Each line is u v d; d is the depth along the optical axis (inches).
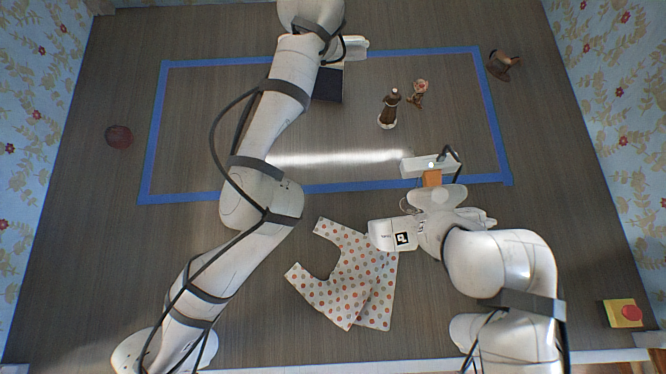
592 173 42.47
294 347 35.63
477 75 47.91
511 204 41.08
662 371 44.93
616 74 39.89
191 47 50.01
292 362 35.13
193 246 39.49
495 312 27.88
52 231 40.23
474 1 52.93
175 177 42.61
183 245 39.54
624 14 38.47
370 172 42.70
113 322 36.61
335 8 19.83
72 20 47.74
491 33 50.62
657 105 35.13
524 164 42.96
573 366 59.42
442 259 16.35
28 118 39.96
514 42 49.98
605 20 41.09
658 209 35.54
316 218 40.61
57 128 44.20
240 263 20.62
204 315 21.14
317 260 38.83
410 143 44.13
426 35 50.56
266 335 36.06
